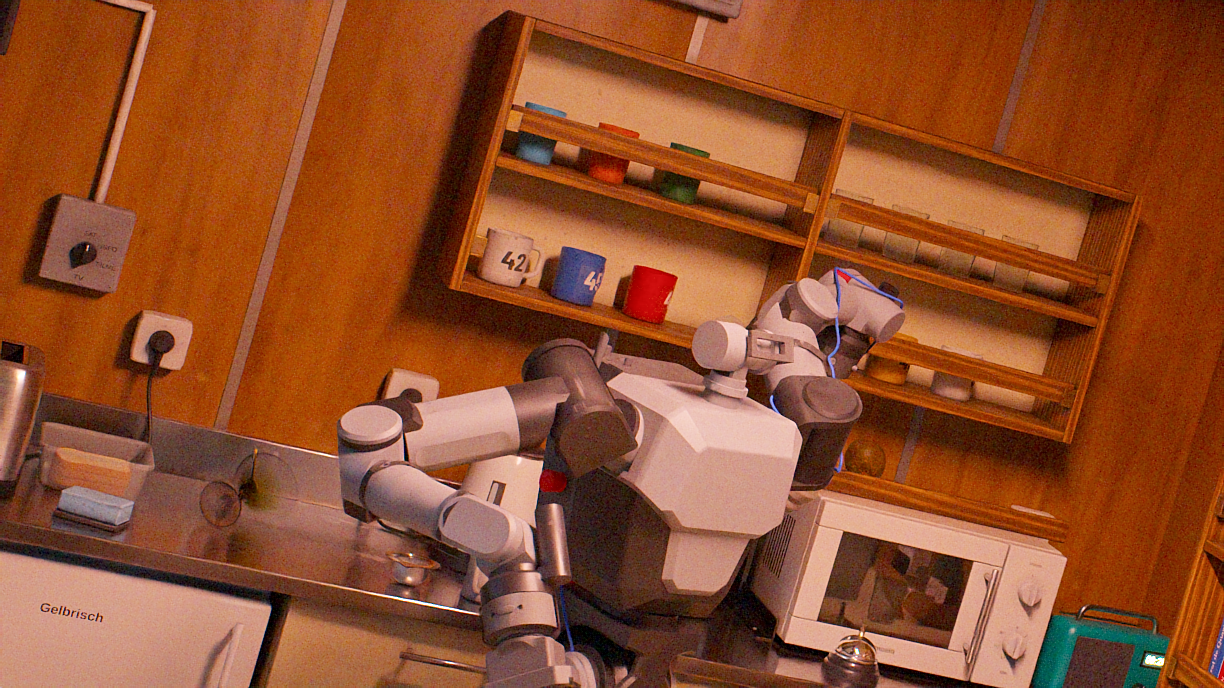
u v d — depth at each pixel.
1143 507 5.342
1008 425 5.003
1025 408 5.216
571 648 3.786
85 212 4.563
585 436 3.580
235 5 4.631
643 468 3.650
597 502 3.725
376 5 4.705
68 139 4.580
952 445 5.187
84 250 4.547
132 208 4.630
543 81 4.811
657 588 3.711
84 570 4.146
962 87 5.076
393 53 4.727
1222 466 4.687
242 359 4.727
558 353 3.631
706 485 3.684
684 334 4.808
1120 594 5.356
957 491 5.206
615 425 3.591
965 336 5.151
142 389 4.684
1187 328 5.309
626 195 4.699
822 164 4.848
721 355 3.704
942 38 5.047
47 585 4.130
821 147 4.880
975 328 5.155
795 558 4.758
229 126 4.659
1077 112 5.160
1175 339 5.304
